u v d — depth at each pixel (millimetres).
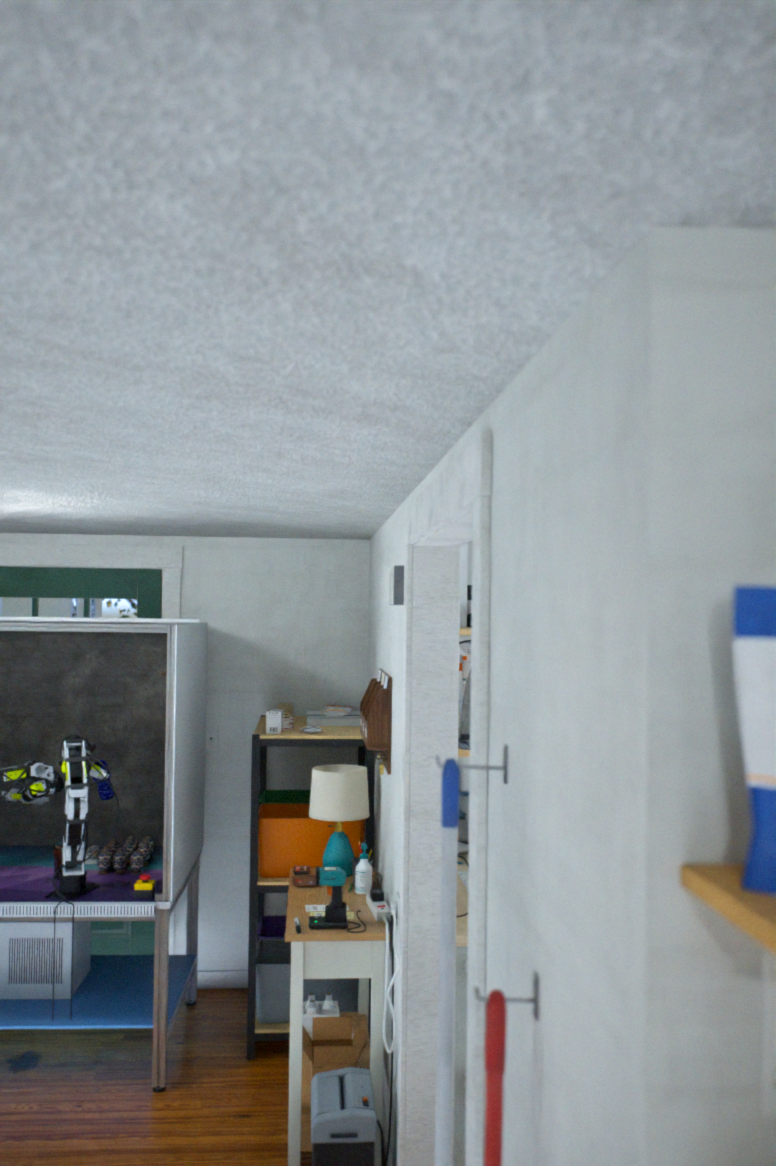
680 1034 914
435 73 672
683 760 920
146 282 1115
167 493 3198
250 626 5158
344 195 873
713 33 622
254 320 1257
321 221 932
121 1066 4221
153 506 3622
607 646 1045
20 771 4267
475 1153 1704
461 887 3750
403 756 3038
